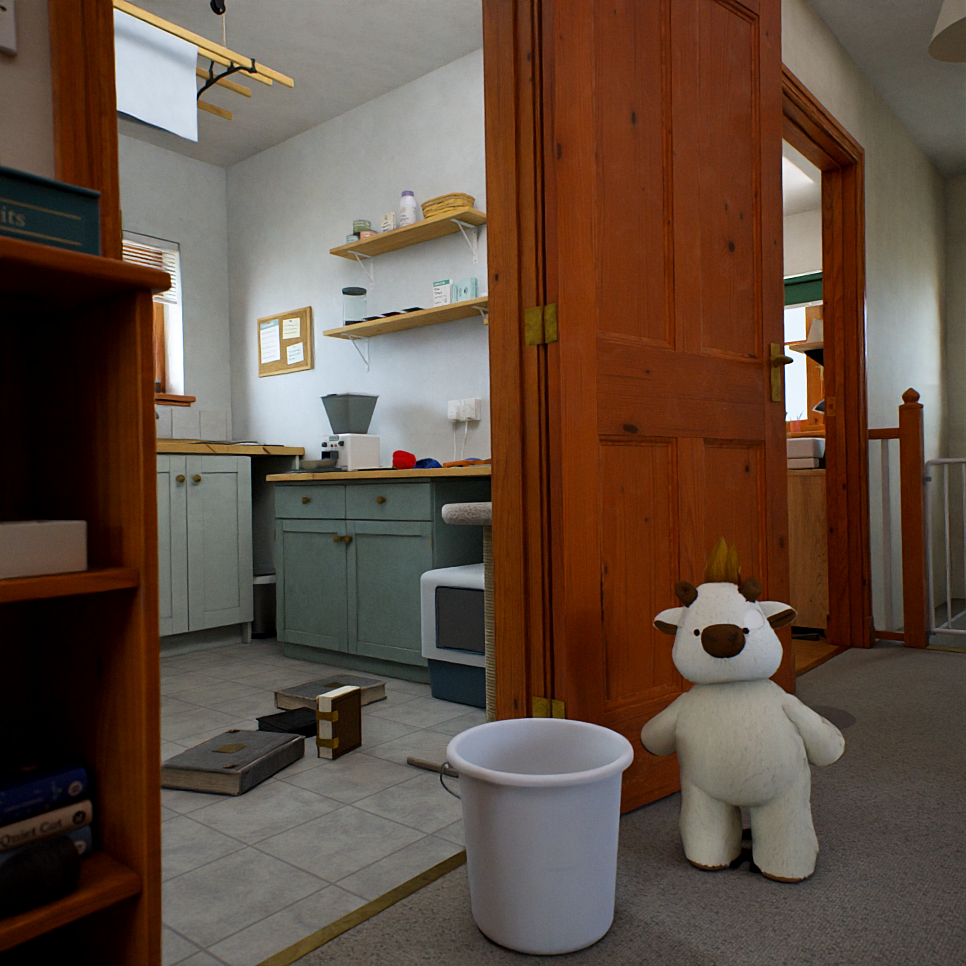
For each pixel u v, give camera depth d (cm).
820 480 356.8
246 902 138.7
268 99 355.9
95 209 73.7
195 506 346.7
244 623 369.6
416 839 161.3
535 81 164.0
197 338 416.8
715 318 195.7
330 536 315.4
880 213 364.4
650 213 180.3
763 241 207.5
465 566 279.1
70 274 68.1
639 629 175.8
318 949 124.1
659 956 120.7
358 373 365.6
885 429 340.1
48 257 65.9
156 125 249.2
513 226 165.7
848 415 336.5
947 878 143.3
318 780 194.7
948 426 469.6
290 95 352.6
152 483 73.4
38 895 67.2
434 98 333.7
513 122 165.5
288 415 399.1
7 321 85.8
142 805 72.8
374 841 160.8
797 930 127.2
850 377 335.9
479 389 319.7
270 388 408.3
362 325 338.3
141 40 246.4
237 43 311.8
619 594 171.7
